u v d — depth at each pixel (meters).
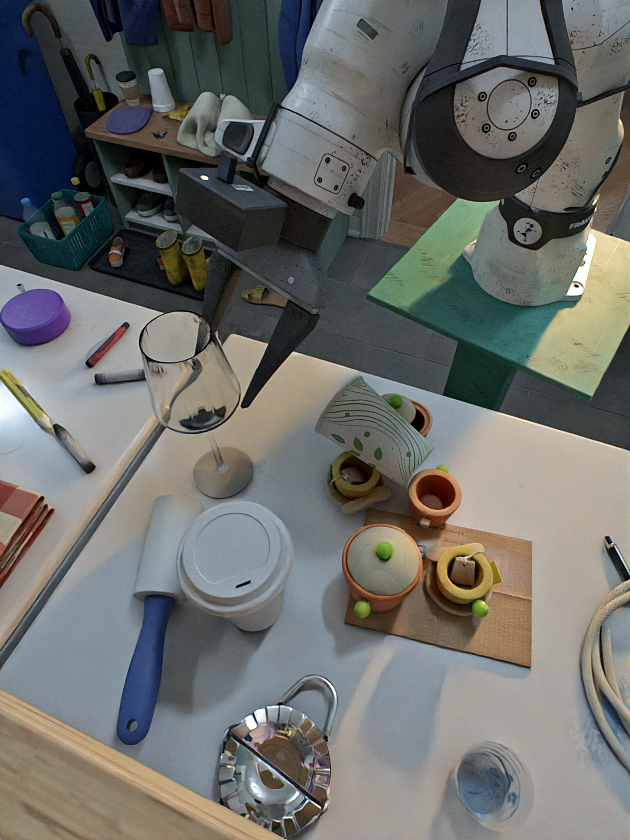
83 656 0.501
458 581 0.510
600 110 0.531
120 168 2.327
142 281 2.244
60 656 0.501
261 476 0.609
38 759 0.070
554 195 0.629
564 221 0.650
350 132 0.384
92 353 0.723
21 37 2.065
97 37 2.183
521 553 0.547
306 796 0.421
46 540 0.568
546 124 0.309
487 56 0.296
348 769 0.446
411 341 2.056
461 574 0.508
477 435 0.636
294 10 1.730
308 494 0.594
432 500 0.575
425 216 2.518
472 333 0.723
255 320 2.137
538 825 0.422
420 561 0.475
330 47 0.365
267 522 0.416
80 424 0.655
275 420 0.653
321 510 0.583
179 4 1.780
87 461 0.609
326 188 0.400
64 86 2.437
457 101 0.306
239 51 1.988
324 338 2.073
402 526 0.566
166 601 0.493
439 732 0.460
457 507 0.537
